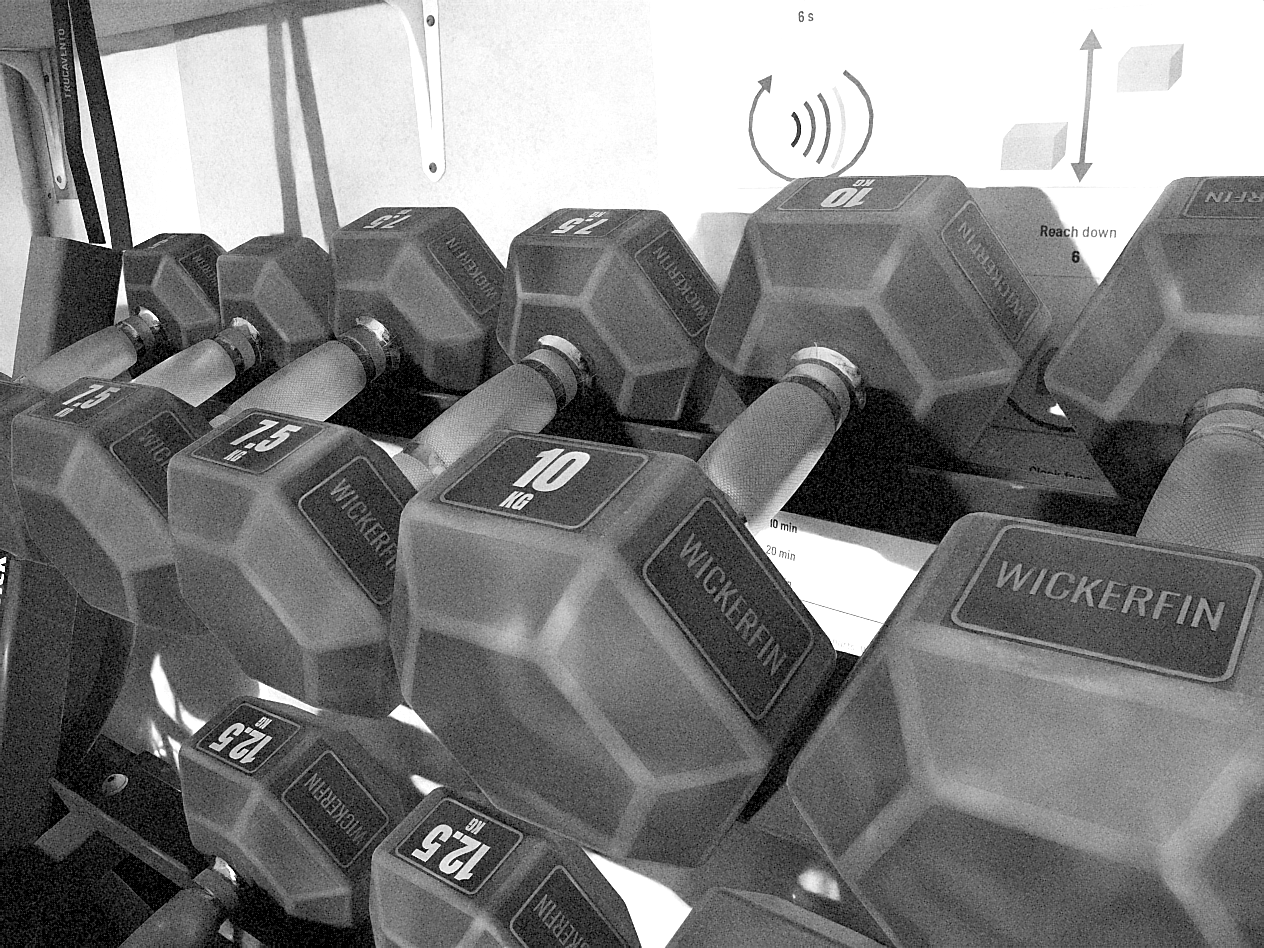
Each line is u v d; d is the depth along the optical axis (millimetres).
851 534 676
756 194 655
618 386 518
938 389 420
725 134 658
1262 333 335
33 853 796
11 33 993
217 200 1018
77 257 770
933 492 437
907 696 221
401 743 1061
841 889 773
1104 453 402
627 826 304
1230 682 191
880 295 413
